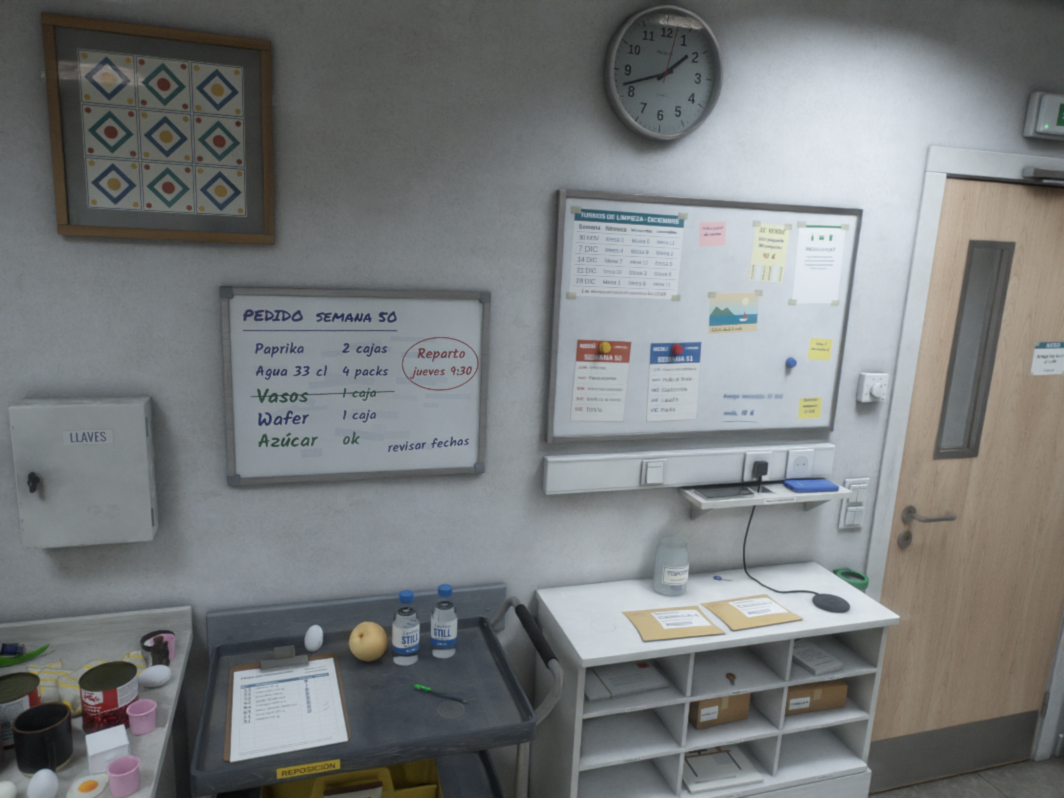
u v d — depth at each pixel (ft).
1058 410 8.038
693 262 6.343
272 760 4.539
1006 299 7.494
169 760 5.966
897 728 8.359
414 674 5.483
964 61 6.753
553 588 6.640
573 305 6.107
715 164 6.252
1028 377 7.807
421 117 5.486
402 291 5.667
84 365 5.183
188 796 5.885
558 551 6.602
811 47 6.282
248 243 5.265
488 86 5.579
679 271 6.322
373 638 5.488
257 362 5.483
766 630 6.085
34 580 5.385
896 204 6.866
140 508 5.219
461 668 5.590
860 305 6.989
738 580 6.967
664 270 6.278
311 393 5.645
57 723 4.128
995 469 7.950
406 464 5.984
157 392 5.358
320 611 5.996
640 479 6.570
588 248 6.039
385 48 5.315
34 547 5.071
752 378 6.764
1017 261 7.431
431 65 5.430
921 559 7.914
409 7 5.304
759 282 6.573
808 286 6.728
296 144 5.278
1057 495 8.314
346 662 5.598
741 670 6.461
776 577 7.067
